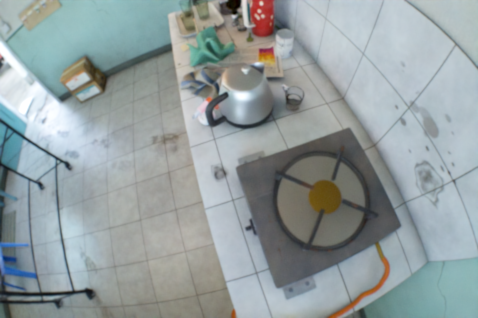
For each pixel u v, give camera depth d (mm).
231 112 581
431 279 376
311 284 419
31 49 1347
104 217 1370
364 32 436
